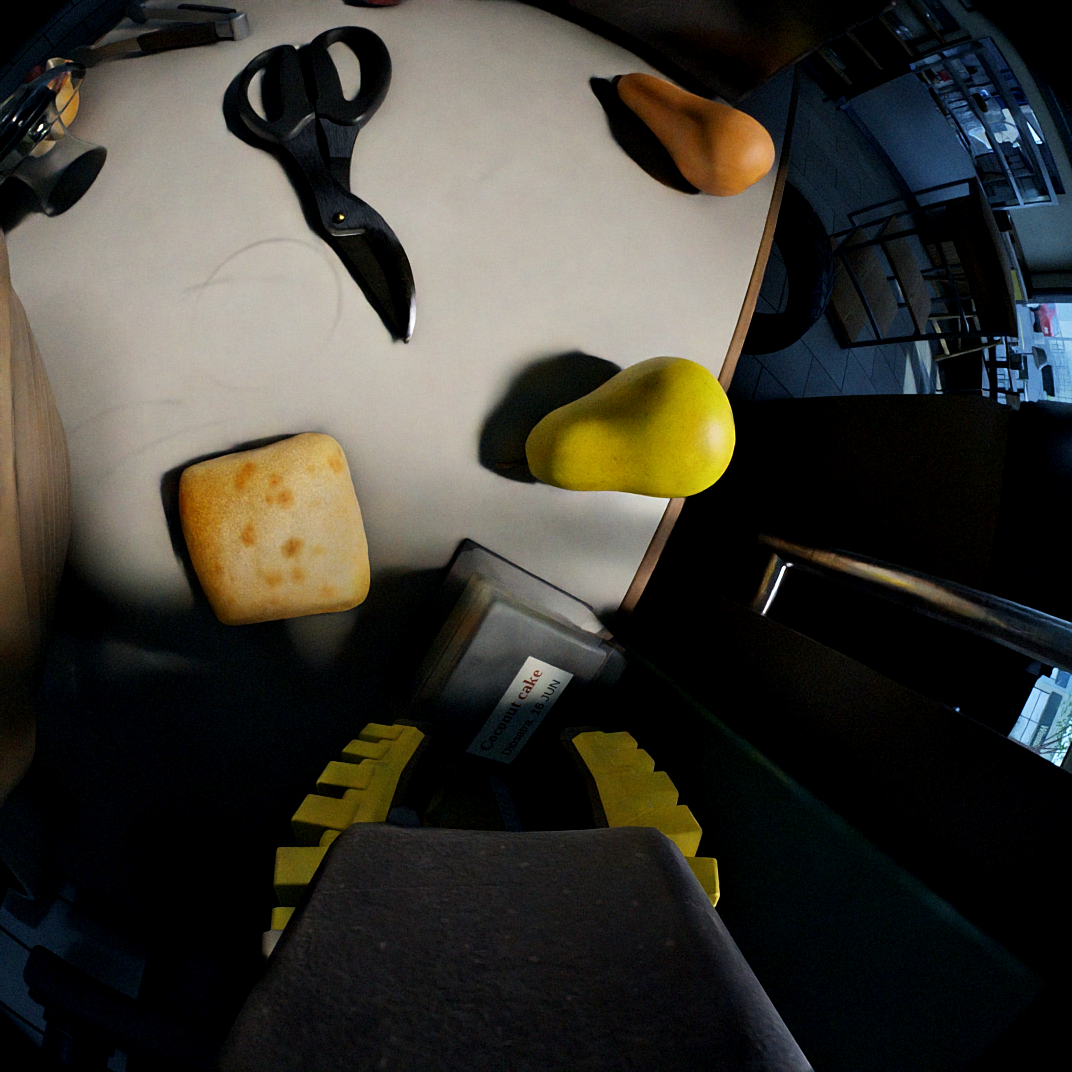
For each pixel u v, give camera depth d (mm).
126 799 156
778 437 1098
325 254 144
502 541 197
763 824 136
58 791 131
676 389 140
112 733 149
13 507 51
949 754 75
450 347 171
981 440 466
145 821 162
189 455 146
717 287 201
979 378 1747
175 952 95
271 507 129
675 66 153
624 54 143
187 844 173
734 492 1227
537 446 166
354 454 170
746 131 119
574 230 173
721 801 163
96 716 144
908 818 82
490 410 182
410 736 95
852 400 926
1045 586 277
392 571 185
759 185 195
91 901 137
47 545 81
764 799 143
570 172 163
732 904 121
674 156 159
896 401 761
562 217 169
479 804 171
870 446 765
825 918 79
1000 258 427
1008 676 349
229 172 113
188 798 172
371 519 178
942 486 546
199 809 175
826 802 118
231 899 154
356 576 154
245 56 80
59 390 109
